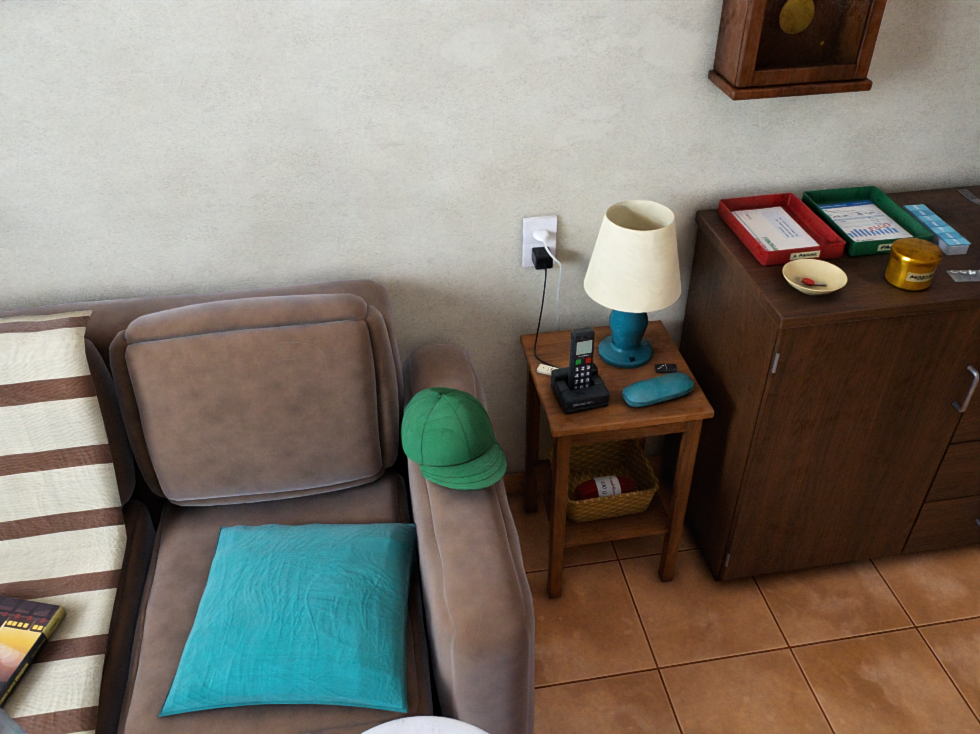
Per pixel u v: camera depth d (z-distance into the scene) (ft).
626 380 6.009
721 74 5.458
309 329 5.075
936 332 5.342
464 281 6.264
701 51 5.497
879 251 5.586
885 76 5.824
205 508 5.691
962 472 6.263
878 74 5.807
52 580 5.113
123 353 5.016
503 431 7.250
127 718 4.513
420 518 5.062
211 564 5.324
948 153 6.291
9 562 5.181
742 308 5.648
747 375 5.686
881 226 5.887
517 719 4.725
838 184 6.295
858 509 6.325
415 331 6.464
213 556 5.373
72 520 5.205
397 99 5.356
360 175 5.624
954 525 6.660
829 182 6.272
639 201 5.766
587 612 6.673
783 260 5.493
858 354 5.345
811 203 6.015
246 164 5.448
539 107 5.545
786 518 6.246
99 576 5.135
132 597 5.213
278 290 5.695
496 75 5.368
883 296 5.197
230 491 5.451
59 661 4.688
